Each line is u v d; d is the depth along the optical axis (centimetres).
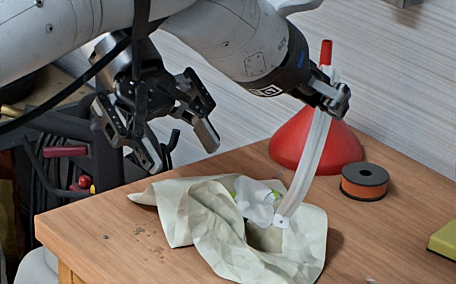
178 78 110.9
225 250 120.6
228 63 80.9
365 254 121.7
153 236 124.5
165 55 189.1
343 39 147.3
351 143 139.5
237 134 178.5
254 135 174.4
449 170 138.4
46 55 61.7
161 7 67.8
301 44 84.7
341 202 132.2
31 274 183.8
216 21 75.2
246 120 174.8
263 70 82.5
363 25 142.7
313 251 118.5
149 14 67.1
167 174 138.0
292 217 119.1
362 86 147.5
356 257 121.1
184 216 119.4
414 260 120.7
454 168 137.5
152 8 67.3
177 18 75.9
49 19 60.2
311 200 132.5
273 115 168.0
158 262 119.6
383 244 123.6
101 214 128.8
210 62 82.1
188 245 122.8
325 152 137.6
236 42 78.1
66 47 62.9
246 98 172.6
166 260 120.0
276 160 141.3
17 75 61.5
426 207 131.6
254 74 82.7
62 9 60.8
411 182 137.3
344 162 138.2
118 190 134.1
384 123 146.3
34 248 196.9
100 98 104.6
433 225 127.7
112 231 125.4
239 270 118.2
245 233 124.0
